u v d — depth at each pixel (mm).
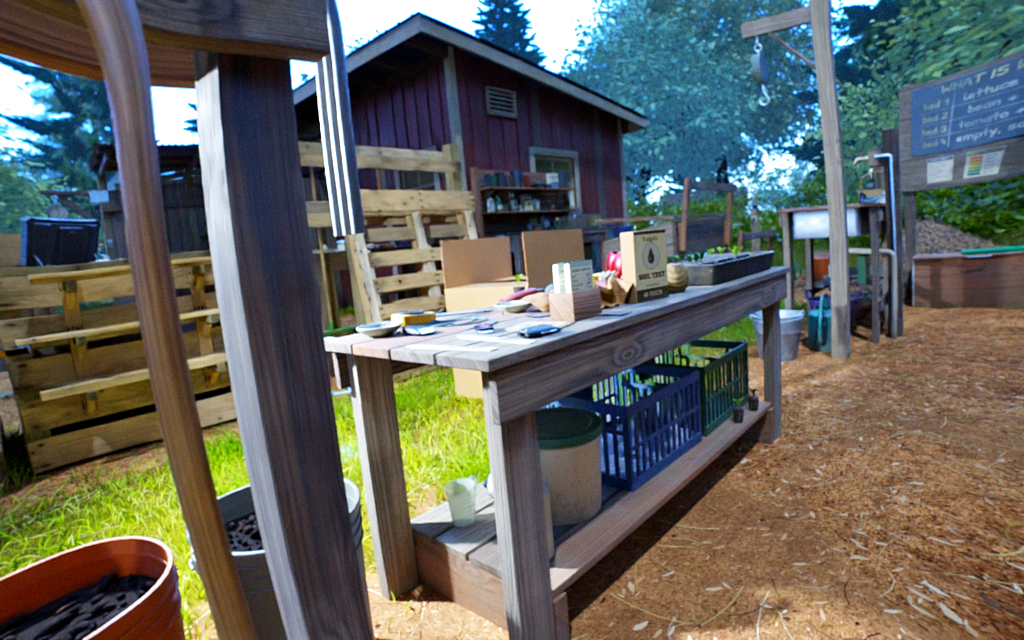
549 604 949
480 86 6274
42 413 2145
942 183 4201
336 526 652
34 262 2519
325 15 580
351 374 1150
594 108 8138
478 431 2204
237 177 557
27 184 15980
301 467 618
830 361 2837
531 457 903
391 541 1206
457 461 1805
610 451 1572
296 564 613
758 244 7132
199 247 6580
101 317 2302
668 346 1214
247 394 604
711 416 1780
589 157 7921
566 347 935
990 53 7692
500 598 1068
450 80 5914
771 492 1520
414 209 3566
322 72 839
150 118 359
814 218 3280
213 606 378
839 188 2736
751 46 17967
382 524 1187
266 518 635
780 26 2796
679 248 4696
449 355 848
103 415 2311
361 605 678
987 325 3251
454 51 5967
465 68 6095
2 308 2061
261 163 575
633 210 12222
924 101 4196
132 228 353
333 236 8128
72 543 1533
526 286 2535
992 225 7503
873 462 1595
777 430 1909
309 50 570
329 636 642
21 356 2094
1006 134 3970
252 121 565
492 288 2641
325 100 845
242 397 618
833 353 2896
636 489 1330
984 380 2226
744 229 10873
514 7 27575
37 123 21812
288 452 606
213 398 2705
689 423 1536
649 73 13673
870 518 1288
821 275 6442
